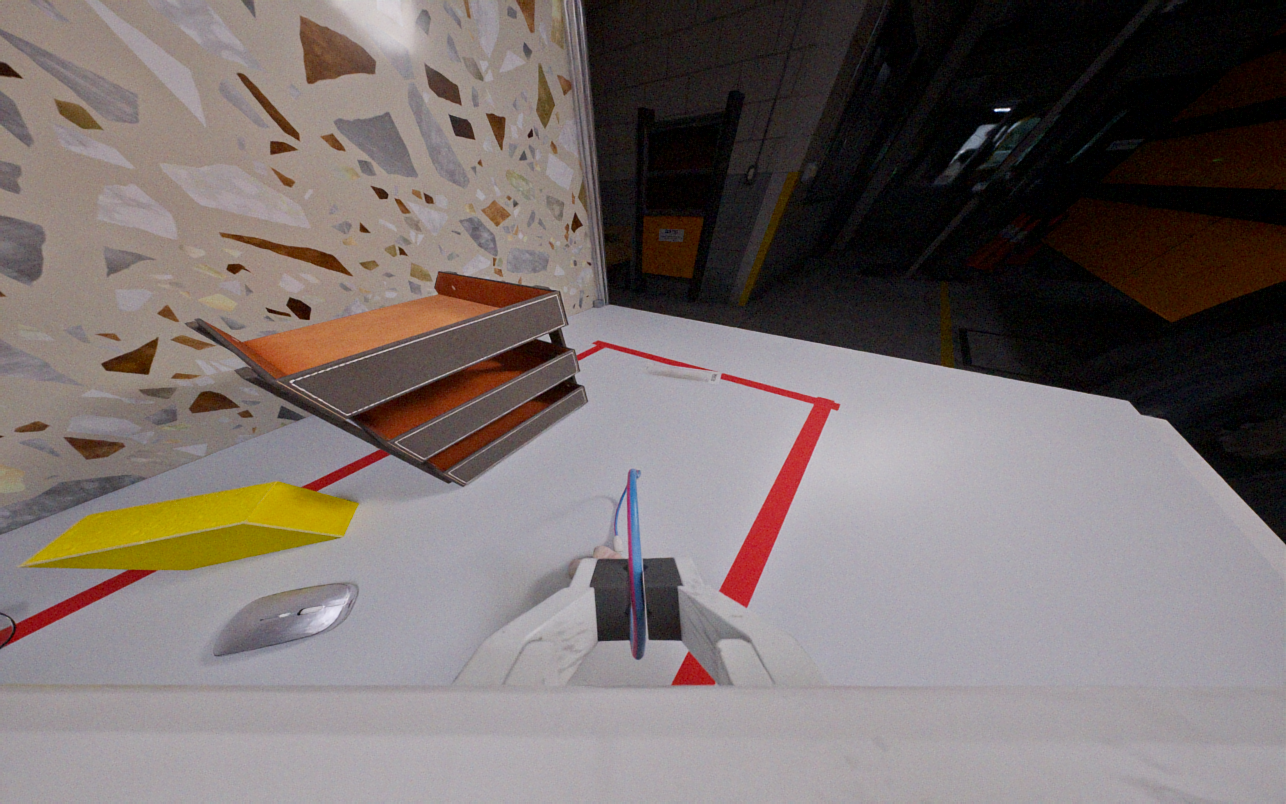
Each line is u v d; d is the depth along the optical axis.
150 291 0.311
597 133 2.429
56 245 0.262
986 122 5.916
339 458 0.405
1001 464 0.363
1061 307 2.658
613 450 0.402
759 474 0.361
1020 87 4.012
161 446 0.380
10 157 0.231
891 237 5.858
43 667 0.230
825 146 2.063
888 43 2.013
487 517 0.325
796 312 2.753
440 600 0.259
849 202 3.990
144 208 0.283
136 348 0.324
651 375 0.559
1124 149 4.018
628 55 1.964
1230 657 0.214
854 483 0.347
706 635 0.052
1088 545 0.281
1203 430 0.919
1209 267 1.039
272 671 0.224
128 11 0.233
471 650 0.230
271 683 0.218
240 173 0.311
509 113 0.460
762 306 2.915
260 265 0.357
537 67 0.453
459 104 0.410
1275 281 0.846
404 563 0.287
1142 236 1.413
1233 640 0.222
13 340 0.271
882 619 0.239
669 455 0.391
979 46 3.946
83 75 0.234
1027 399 0.466
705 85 1.878
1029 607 0.242
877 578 0.263
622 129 2.311
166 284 0.315
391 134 0.378
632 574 0.069
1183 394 0.914
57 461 0.326
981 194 2.736
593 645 0.060
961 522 0.304
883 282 3.465
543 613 0.052
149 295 0.311
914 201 5.326
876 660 0.219
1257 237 0.967
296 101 0.312
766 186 2.105
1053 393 0.476
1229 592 0.247
